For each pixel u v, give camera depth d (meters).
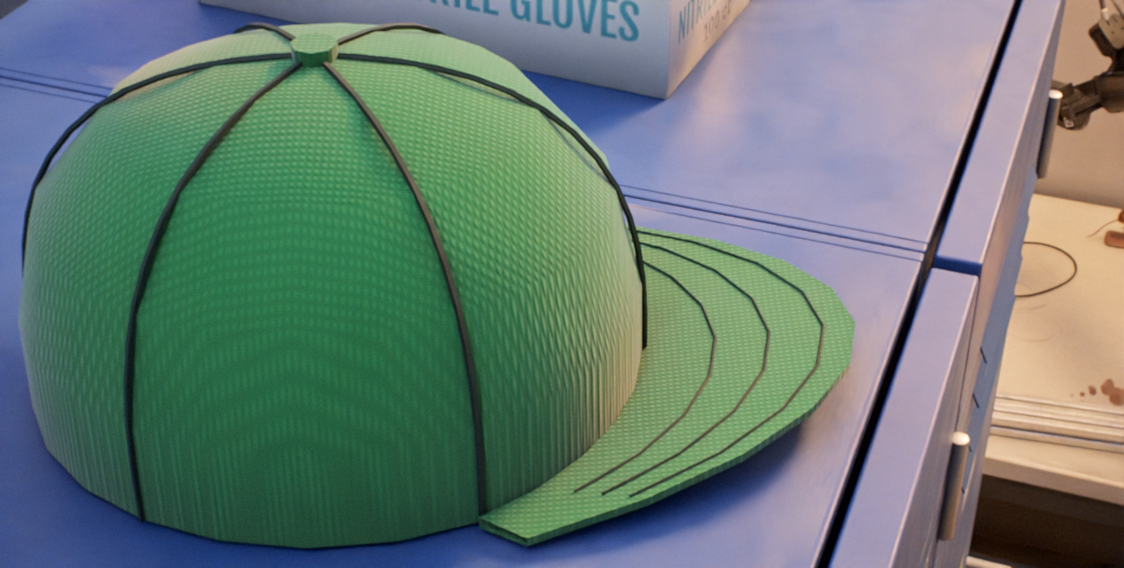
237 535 0.494
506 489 0.503
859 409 0.551
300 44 0.502
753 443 0.513
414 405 0.477
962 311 0.602
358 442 0.477
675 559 0.493
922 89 0.736
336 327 0.465
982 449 0.968
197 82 0.501
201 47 0.535
